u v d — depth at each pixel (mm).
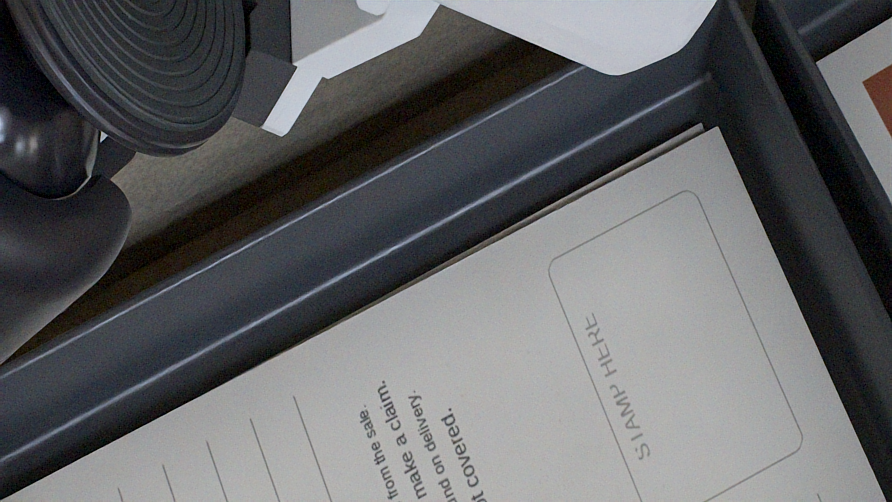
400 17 417
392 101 806
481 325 784
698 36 802
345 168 817
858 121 813
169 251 802
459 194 799
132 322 753
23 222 410
